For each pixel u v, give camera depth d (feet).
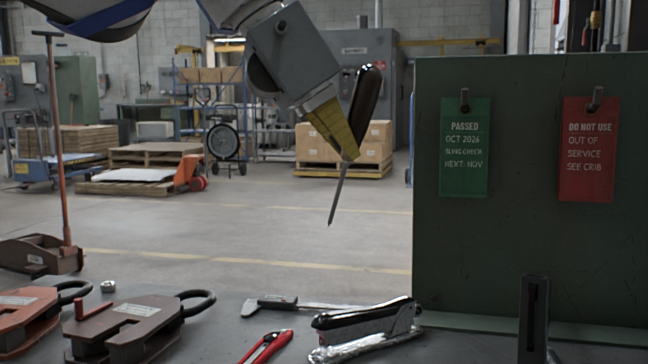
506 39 37.360
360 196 21.111
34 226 17.043
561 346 2.685
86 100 33.117
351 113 1.904
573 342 2.718
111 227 16.809
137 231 16.301
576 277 2.860
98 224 17.202
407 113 39.815
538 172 2.822
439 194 2.806
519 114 2.799
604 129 2.565
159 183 22.102
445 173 2.780
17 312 2.766
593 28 7.813
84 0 1.723
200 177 22.790
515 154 2.835
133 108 45.263
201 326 2.957
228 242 15.027
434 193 2.972
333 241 15.005
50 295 2.990
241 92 40.960
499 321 2.929
